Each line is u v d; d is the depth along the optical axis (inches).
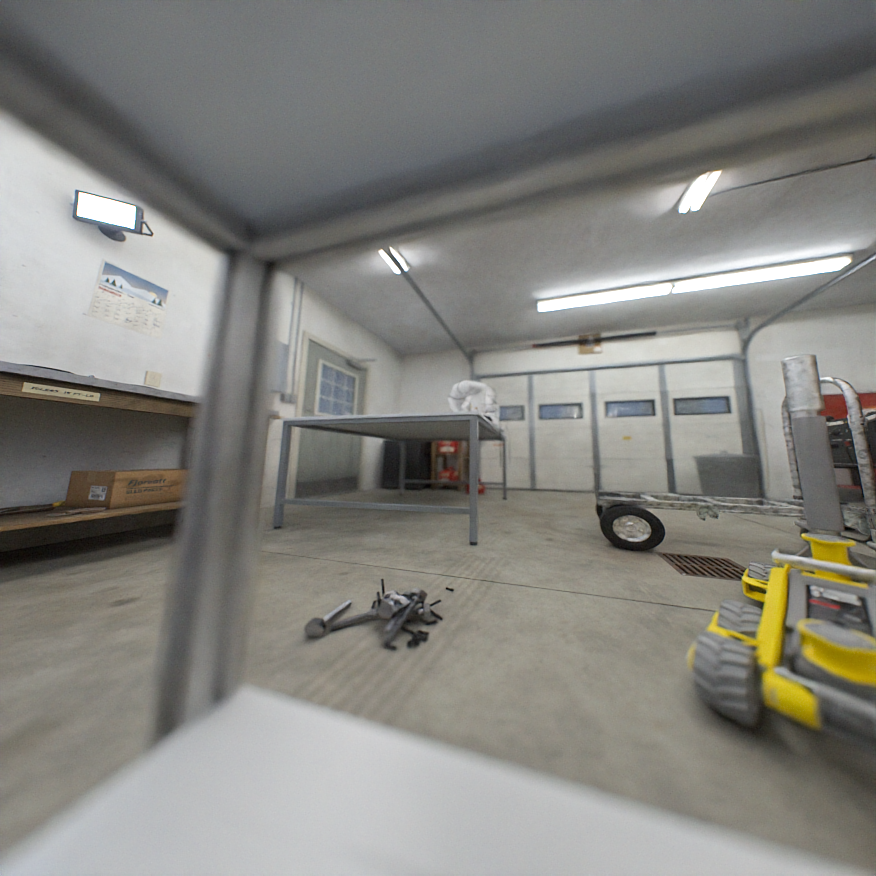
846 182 65.75
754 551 48.46
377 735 8.75
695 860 6.06
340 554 45.55
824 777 13.87
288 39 6.55
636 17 6.19
